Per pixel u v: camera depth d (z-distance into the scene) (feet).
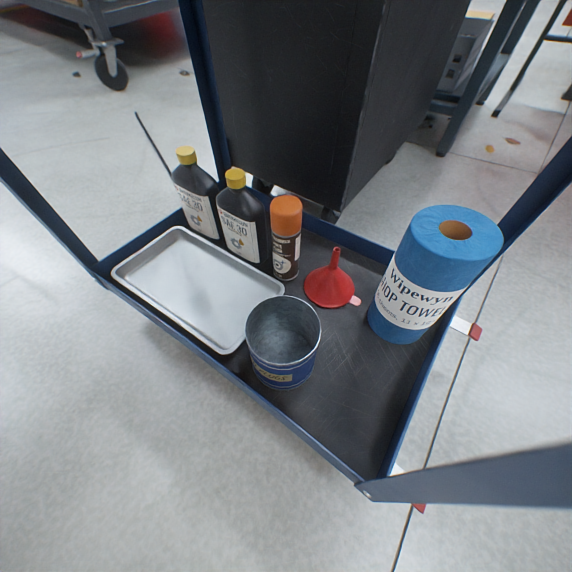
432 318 1.642
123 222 3.374
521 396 2.193
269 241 2.526
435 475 0.711
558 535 1.759
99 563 1.699
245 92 2.461
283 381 1.607
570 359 2.360
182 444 2.011
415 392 1.647
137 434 2.056
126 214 3.457
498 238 1.307
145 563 1.692
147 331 2.526
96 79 5.695
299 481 1.881
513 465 0.479
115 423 2.102
